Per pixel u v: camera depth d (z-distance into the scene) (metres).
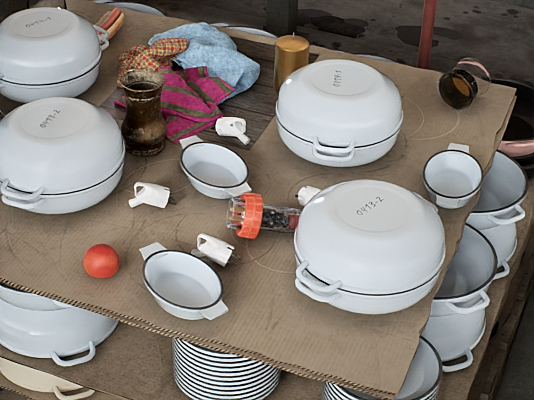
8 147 1.825
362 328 1.679
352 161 1.986
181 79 2.180
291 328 1.675
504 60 3.631
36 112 1.893
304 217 1.702
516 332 2.329
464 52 3.666
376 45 3.555
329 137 1.957
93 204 1.875
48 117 1.880
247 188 1.910
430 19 2.849
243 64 2.286
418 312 1.713
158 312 1.696
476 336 1.870
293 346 1.642
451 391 1.792
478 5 3.974
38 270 1.769
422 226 1.661
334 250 1.634
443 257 1.697
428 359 1.682
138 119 2.009
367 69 2.050
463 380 1.813
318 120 1.952
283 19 3.475
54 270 1.770
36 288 1.733
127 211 1.908
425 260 1.641
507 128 2.336
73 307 1.830
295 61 2.196
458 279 1.909
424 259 1.639
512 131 2.327
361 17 3.856
